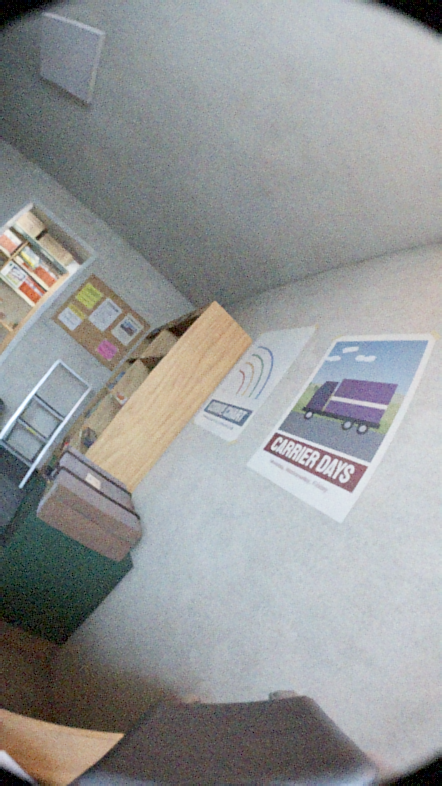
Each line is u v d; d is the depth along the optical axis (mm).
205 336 1411
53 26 407
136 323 2841
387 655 265
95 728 393
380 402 647
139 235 2418
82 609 829
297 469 716
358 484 551
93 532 803
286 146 905
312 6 229
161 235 2204
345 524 511
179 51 602
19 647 712
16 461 2326
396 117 507
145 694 452
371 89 462
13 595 715
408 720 147
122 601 803
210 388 1452
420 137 515
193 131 1064
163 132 1150
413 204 773
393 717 167
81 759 87
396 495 467
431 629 248
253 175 1162
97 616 821
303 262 1516
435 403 517
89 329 2655
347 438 659
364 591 382
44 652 760
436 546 341
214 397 1396
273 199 1237
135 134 1245
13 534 757
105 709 450
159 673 493
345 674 282
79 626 827
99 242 2575
